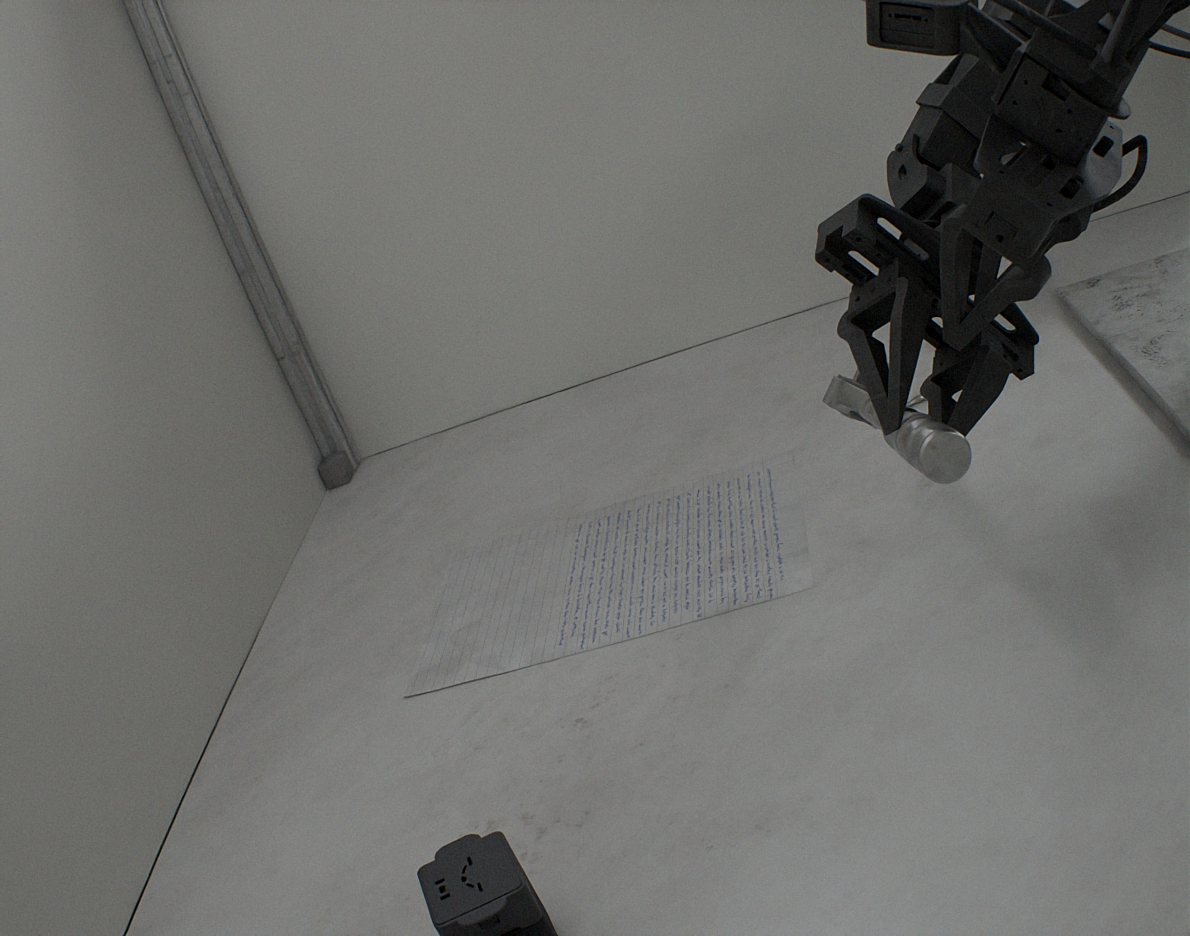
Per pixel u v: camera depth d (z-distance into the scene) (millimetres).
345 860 730
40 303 862
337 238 1257
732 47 1163
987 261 627
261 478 1166
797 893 580
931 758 630
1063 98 523
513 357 1308
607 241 1252
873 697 693
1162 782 544
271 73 1183
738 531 920
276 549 1152
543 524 1051
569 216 1242
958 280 568
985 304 568
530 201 1236
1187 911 470
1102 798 553
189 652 938
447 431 1340
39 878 665
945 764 621
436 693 870
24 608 745
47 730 727
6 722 688
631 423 1175
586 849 666
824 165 1210
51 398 846
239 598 1049
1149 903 484
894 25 543
